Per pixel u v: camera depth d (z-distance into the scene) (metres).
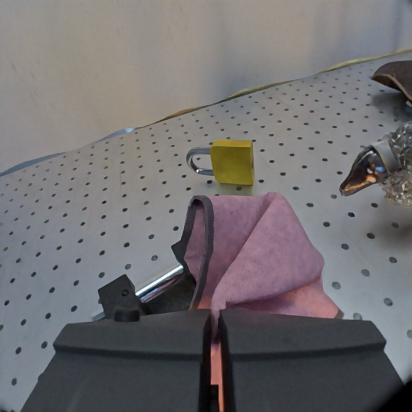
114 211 0.288
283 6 0.370
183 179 0.303
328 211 0.223
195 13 0.350
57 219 0.300
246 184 0.270
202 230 0.137
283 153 0.297
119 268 0.228
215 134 0.363
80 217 0.294
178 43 0.380
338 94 0.373
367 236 0.195
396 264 0.172
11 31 0.307
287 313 0.150
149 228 0.257
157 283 0.152
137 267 0.225
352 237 0.198
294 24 0.385
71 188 0.345
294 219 0.161
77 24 0.335
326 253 0.194
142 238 0.249
